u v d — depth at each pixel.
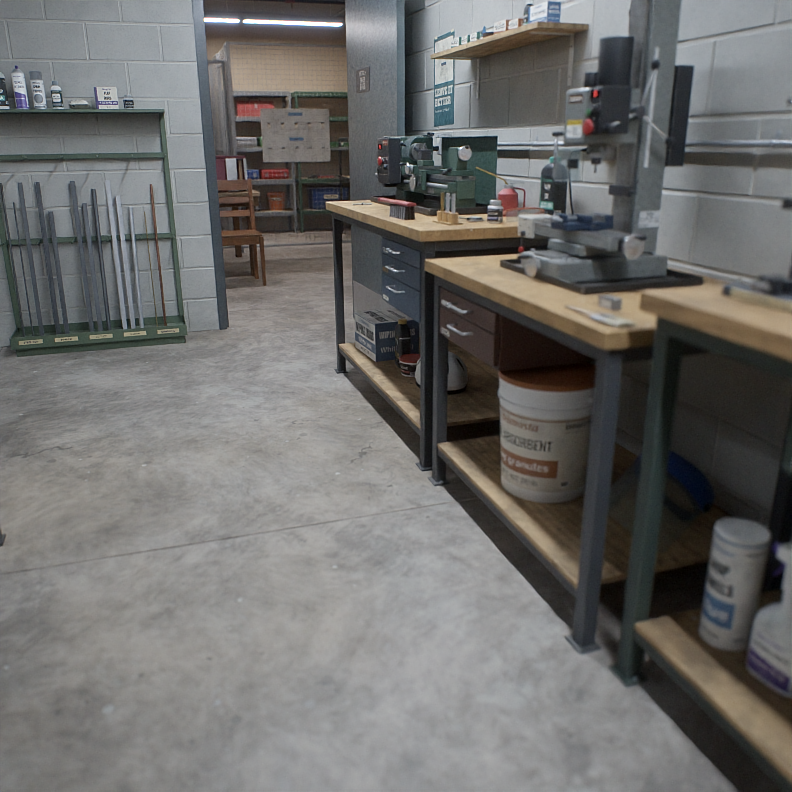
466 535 2.299
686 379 2.218
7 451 2.961
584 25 2.483
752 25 1.835
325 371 3.967
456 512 2.443
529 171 2.996
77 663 1.742
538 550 1.942
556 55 2.703
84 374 3.953
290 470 2.768
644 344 1.523
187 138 4.469
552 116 2.776
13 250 4.363
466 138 3.191
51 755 1.477
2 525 2.381
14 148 4.202
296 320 5.120
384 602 1.967
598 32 2.445
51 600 1.985
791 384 1.844
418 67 4.023
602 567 1.828
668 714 1.571
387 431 3.134
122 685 1.670
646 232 2.065
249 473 2.746
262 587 2.038
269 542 2.268
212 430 3.162
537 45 2.822
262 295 5.978
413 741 1.507
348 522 2.384
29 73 4.017
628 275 2.023
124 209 4.482
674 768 1.434
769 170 1.836
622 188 2.033
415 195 3.532
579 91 1.914
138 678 1.692
